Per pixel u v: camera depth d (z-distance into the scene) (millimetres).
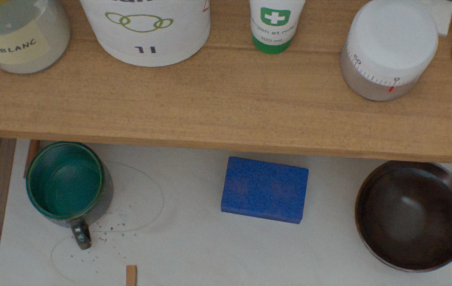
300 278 889
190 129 504
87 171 920
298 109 509
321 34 526
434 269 826
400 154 502
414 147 500
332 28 528
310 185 925
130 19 440
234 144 504
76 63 520
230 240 903
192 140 502
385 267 892
